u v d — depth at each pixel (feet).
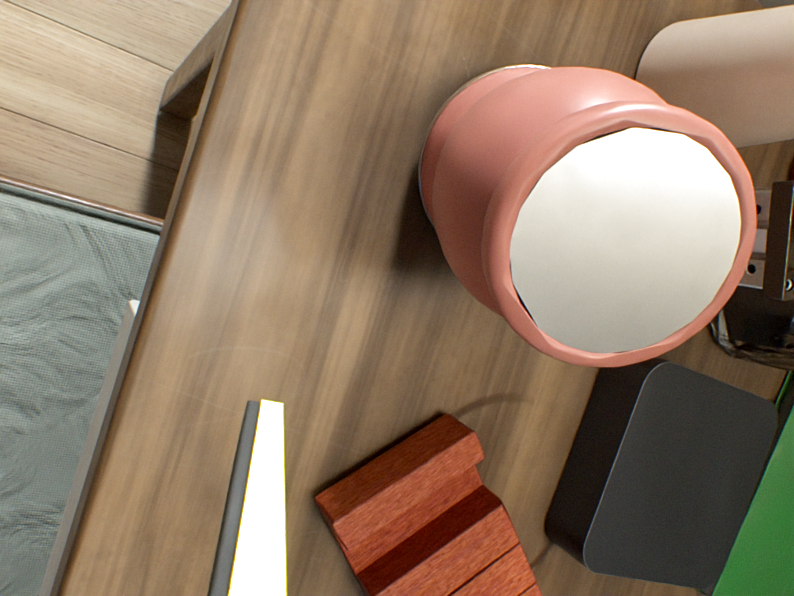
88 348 1.580
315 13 0.769
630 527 1.020
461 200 0.608
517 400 1.001
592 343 0.558
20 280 1.493
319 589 0.913
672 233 0.524
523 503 1.044
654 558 1.057
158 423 0.778
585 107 0.560
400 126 0.839
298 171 0.794
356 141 0.818
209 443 0.808
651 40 0.985
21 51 2.708
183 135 3.031
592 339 0.556
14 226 1.469
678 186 0.510
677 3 0.993
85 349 1.578
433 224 0.860
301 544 0.888
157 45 2.918
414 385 0.918
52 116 2.797
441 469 0.858
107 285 1.572
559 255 0.525
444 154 0.665
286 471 0.859
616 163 0.500
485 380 0.969
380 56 0.811
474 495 0.945
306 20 0.766
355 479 0.867
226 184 0.761
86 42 2.801
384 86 0.821
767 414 1.115
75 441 1.606
